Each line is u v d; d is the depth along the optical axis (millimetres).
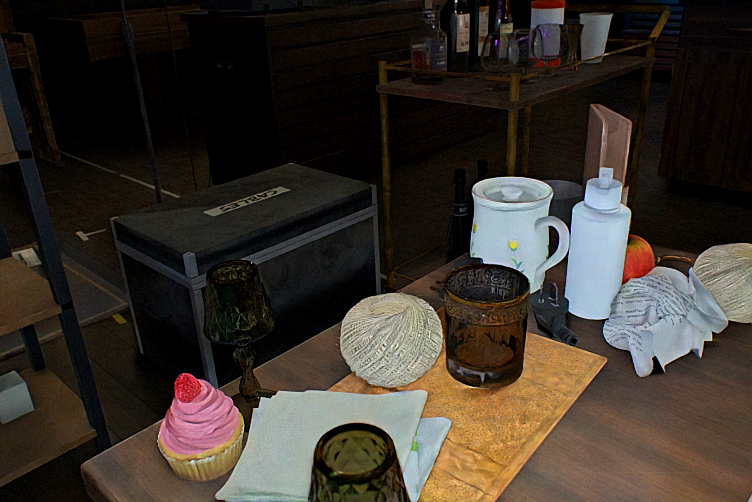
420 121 3776
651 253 713
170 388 1869
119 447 532
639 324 617
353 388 584
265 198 1953
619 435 519
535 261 704
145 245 1745
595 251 649
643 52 5686
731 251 671
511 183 739
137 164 4044
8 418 1568
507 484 474
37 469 1587
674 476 476
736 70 2735
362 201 1999
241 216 1823
